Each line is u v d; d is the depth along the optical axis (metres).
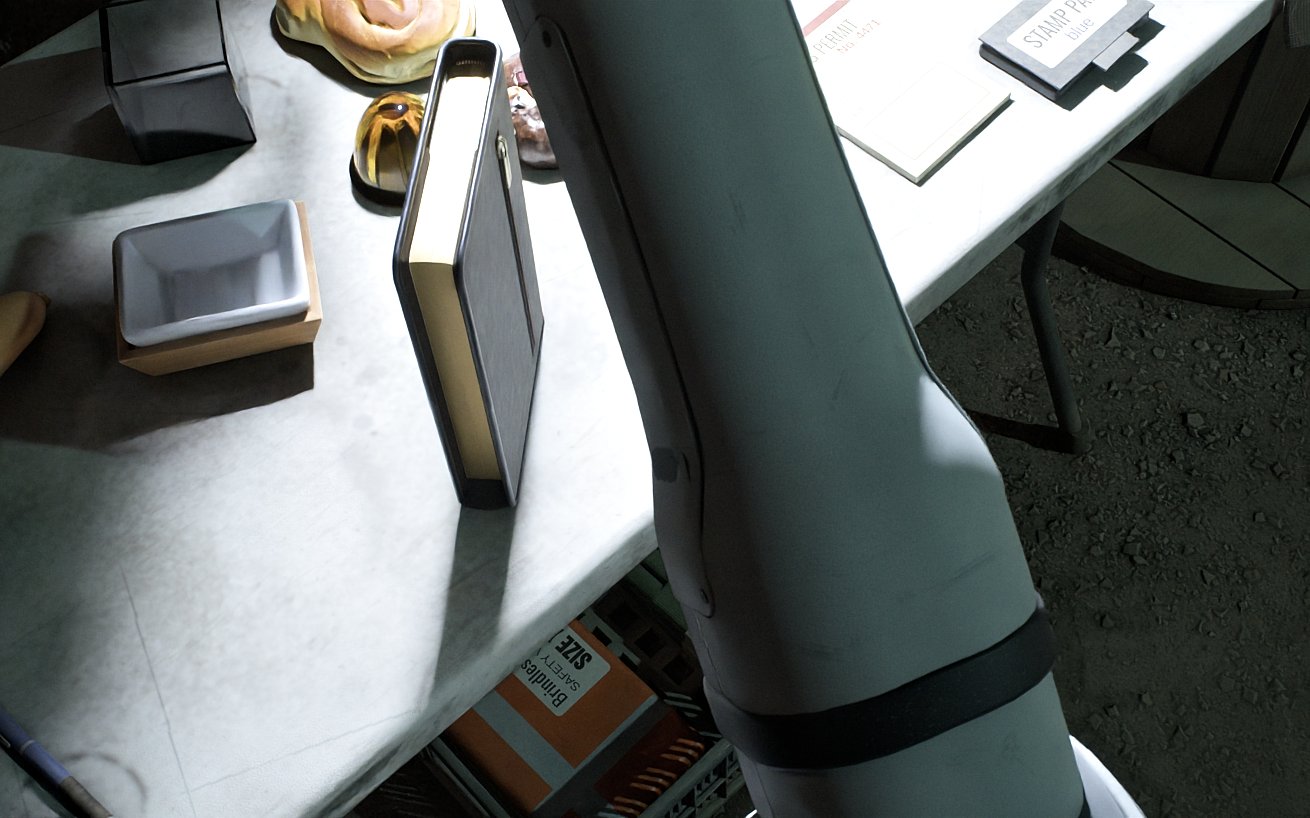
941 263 0.982
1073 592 1.668
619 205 0.385
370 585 0.868
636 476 0.902
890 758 0.380
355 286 0.983
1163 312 1.864
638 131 0.377
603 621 1.649
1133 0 1.080
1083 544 1.699
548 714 1.529
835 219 0.385
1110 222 1.889
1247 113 1.822
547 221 1.007
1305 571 1.674
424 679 0.837
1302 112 1.809
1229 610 1.652
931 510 0.374
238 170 1.038
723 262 0.377
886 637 0.373
